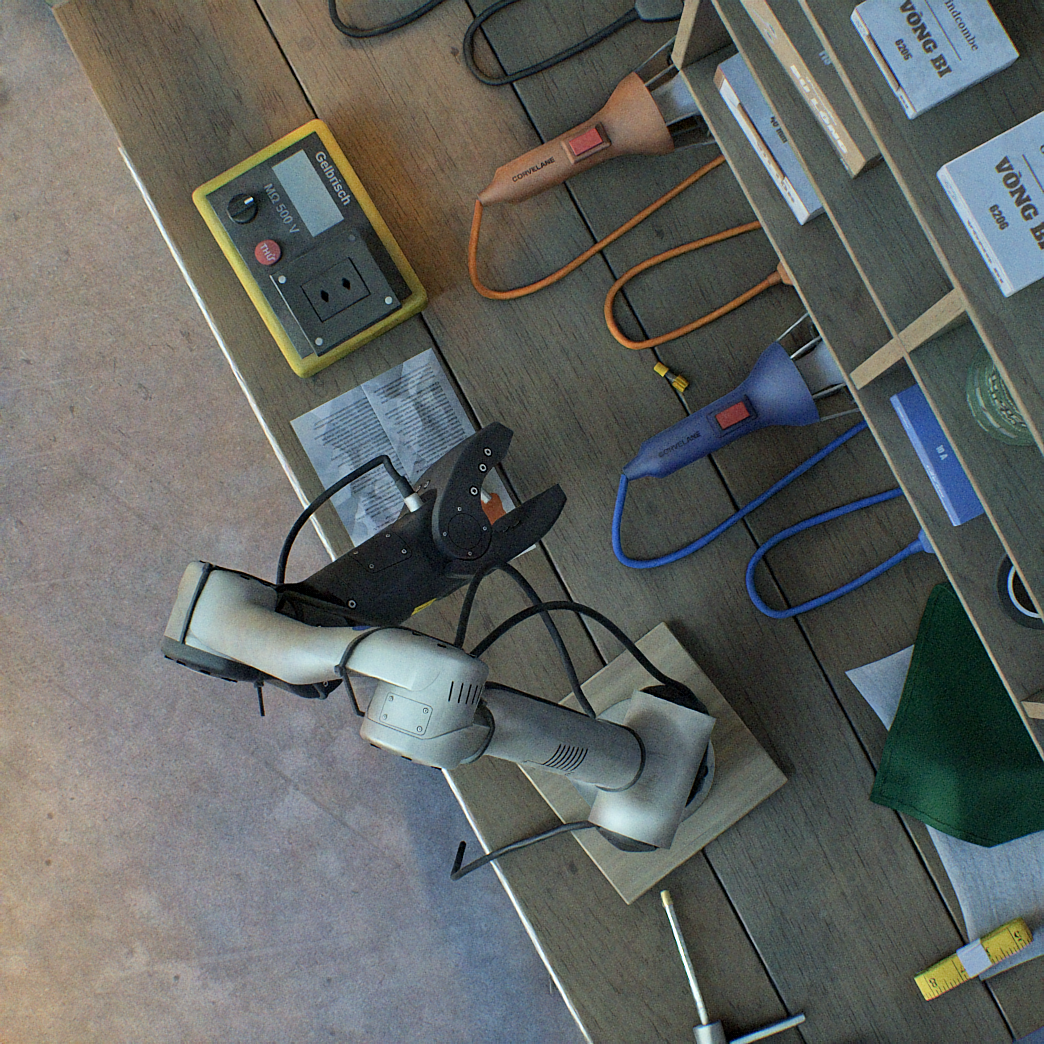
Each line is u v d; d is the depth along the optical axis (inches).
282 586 84.08
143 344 125.89
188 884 124.97
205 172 92.52
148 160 92.55
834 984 91.46
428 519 85.32
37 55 126.42
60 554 125.54
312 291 89.28
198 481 125.65
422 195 92.48
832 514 91.80
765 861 91.62
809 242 74.12
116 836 125.05
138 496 125.63
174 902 124.94
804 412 89.86
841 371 74.12
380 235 90.45
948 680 91.15
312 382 92.25
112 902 124.94
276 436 92.18
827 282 74.08
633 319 92.31
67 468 125.69
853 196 64.51
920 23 54.11
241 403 125.78
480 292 91.97
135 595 125.47
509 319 92.31
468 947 124.83
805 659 91.87
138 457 125.70
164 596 125.46
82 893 124.96
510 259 92.39
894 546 92.00
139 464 125.69
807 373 90.24
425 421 92.18
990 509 64.23
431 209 92.46
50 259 126.05
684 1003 91.44
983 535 73.81
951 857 91.58
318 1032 124.70
